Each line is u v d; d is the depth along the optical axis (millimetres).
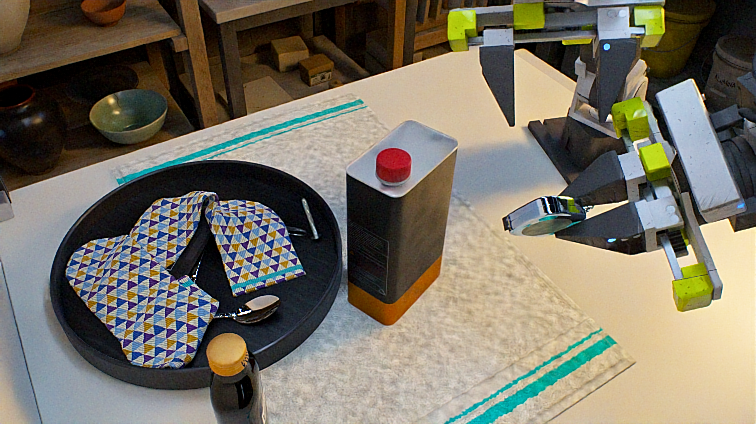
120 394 623
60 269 707
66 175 864
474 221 809
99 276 706
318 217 793
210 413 611
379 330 683
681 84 404
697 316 710
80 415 605
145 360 632
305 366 648
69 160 1748
